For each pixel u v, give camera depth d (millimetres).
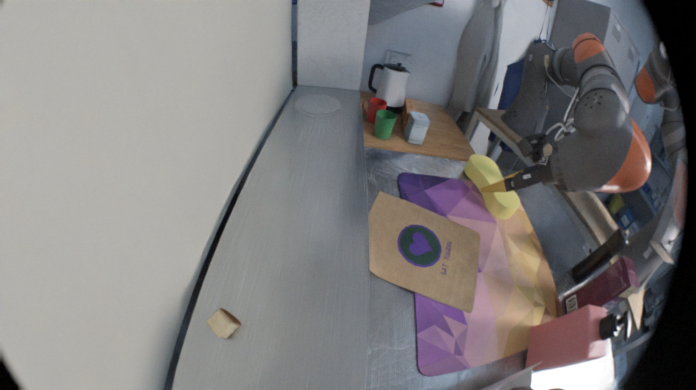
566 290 222
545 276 255
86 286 82
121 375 84
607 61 134
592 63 172
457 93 1066
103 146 105
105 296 99
